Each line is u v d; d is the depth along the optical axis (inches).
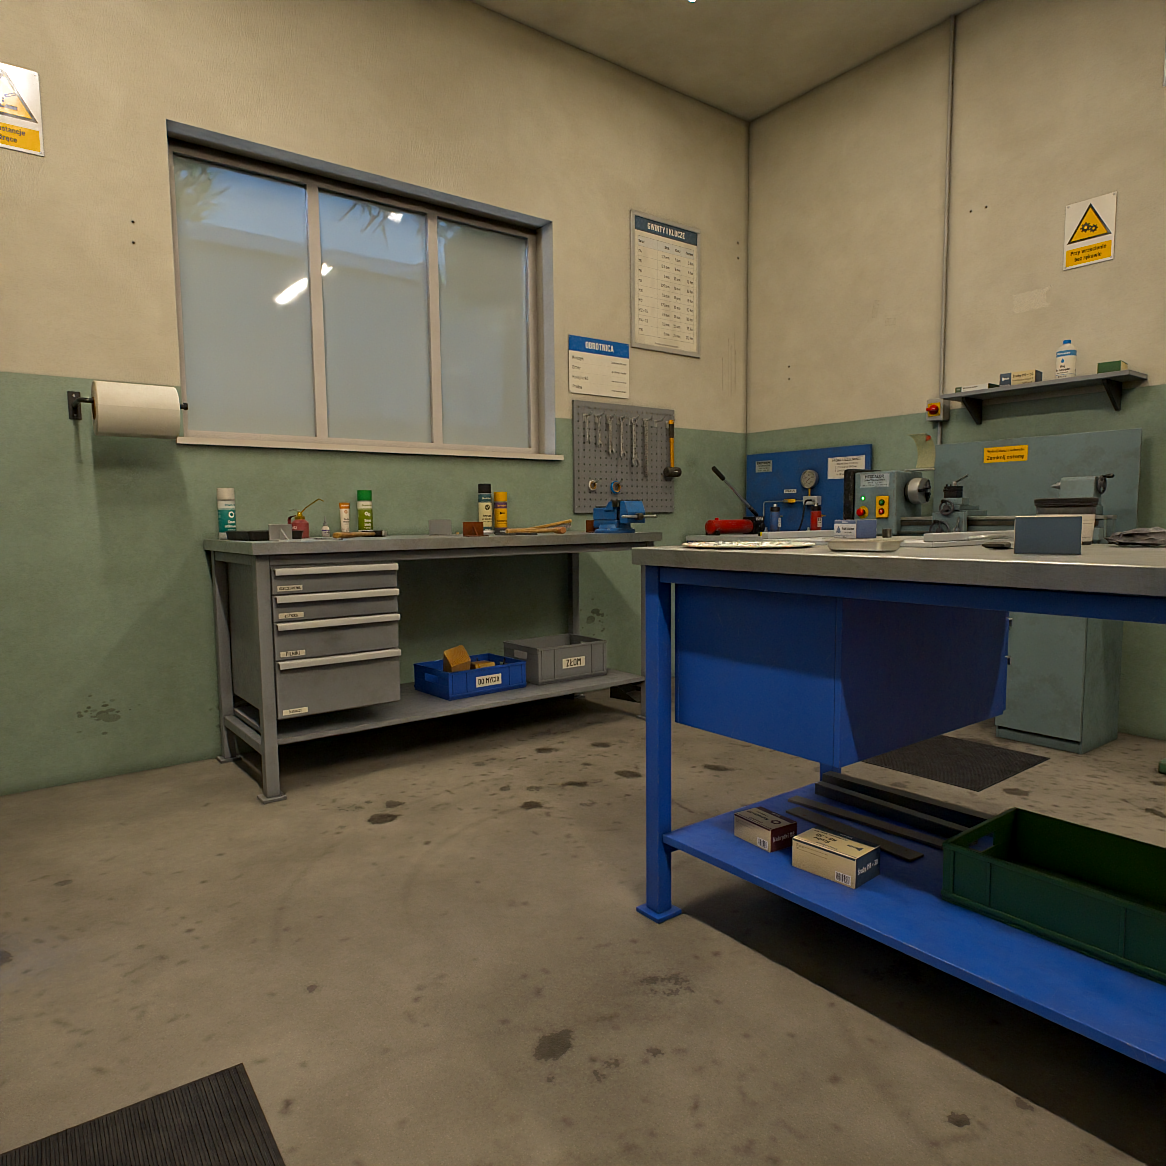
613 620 178.61
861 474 156.55
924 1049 57.03
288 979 66.58
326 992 64.69
